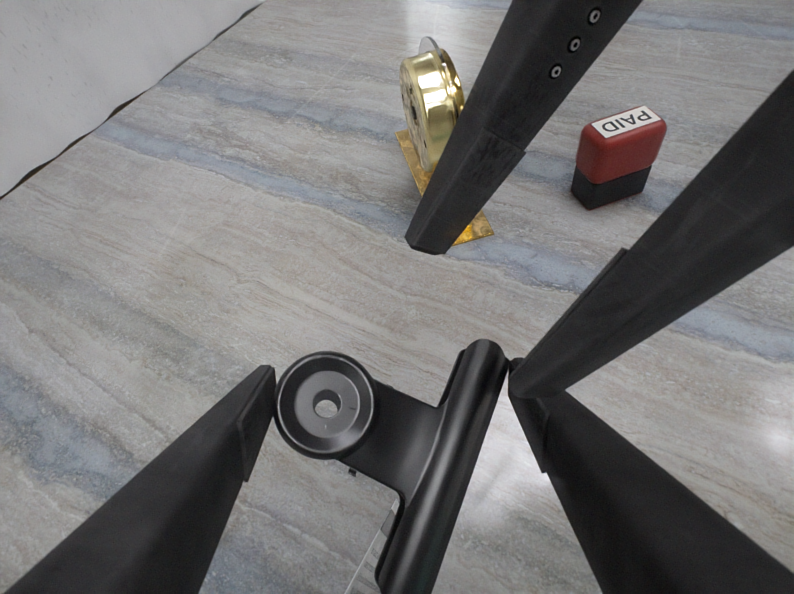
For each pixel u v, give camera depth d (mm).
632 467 93
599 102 553
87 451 385
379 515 326
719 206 74
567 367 95
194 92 695
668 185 464
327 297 442
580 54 115
